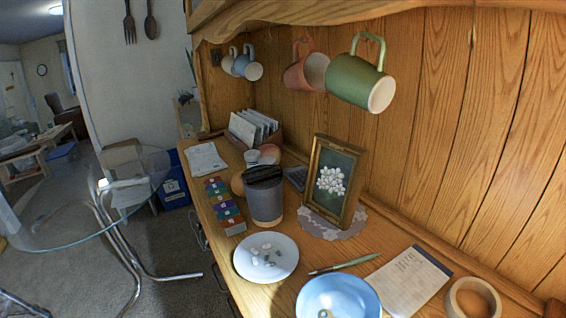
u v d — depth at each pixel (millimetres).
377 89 282
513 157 255
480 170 307
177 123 1794
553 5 136
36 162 2109
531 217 236
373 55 441
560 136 188
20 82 3093
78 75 1217
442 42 310
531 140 226
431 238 401
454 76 311
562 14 145
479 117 292
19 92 3138
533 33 187
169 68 1640
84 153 2704
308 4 202
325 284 299
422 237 399
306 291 279
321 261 379
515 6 188
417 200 435
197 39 700
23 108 3307
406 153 436
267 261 376
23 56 2966
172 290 1017
